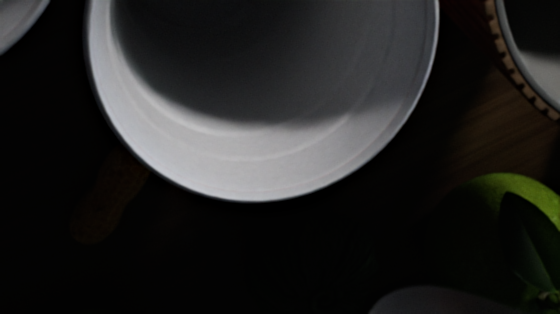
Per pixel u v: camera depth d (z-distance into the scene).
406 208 0.346
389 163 0.336
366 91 0.217
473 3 0.211
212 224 0.328
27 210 0.309
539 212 0.292
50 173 0.306
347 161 0.210
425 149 0.338
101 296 0.329
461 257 0.308
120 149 0.296
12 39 0.177
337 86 0.228
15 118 0.296
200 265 0.334
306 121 0.227
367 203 0.341
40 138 0.300
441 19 0.319
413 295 0.082
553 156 0.353
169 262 0.330
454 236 0.312
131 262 0.326
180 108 0.229
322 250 0.302
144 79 0.226
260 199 0.204
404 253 0.354
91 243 0.304
